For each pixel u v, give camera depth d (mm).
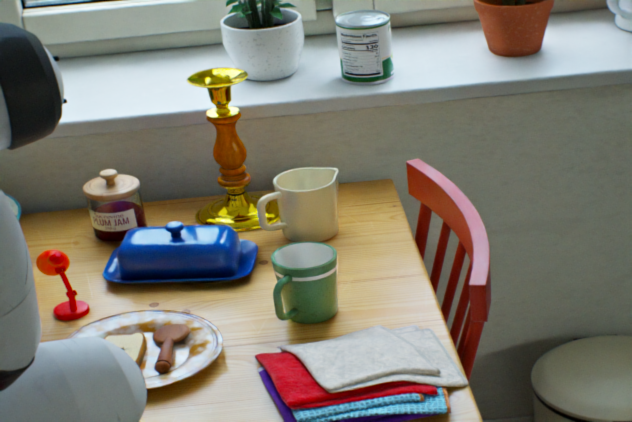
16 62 896
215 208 1962
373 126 2040
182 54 2197
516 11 2012
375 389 1503
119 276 1815
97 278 1827
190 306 1741
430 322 1663
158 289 1788
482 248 1634
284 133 2033
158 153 2034
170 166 2048
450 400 1510
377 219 1928
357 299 1727
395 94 1986
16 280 918
